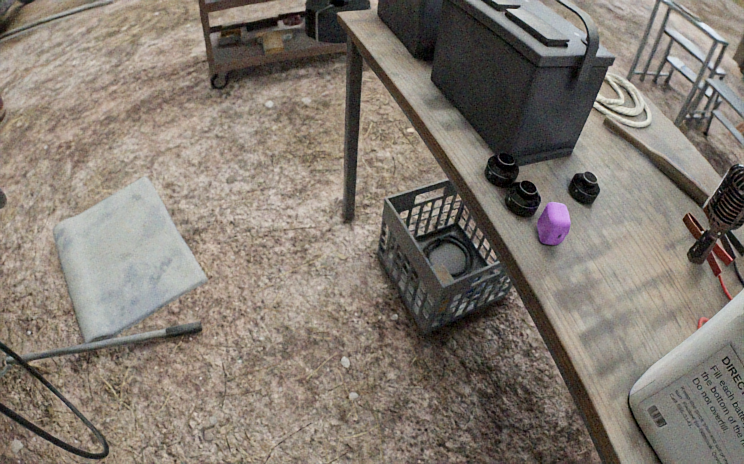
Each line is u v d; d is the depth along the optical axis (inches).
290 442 41.95
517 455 40.95
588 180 21.96
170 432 41.40
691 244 21.32
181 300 51.80
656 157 25.33
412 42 31.30
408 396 45.51
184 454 40.13
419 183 65.42
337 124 73.76
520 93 20.75
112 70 88.99
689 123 85.61
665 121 30.25
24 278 52.16
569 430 42.34
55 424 39.89
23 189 63.77
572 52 18.76
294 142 70.49
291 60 88.12
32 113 79.55
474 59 23.69
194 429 42.01
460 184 24.03
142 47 95.90
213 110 76.30
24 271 52.92
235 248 57.00
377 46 32.95
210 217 60.18
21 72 95.46
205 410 43.47
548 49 18.54
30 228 58.11
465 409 44.52
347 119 46.87
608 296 18.95
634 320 18.07
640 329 17.75
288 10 107.22
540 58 18.17
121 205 61.10
